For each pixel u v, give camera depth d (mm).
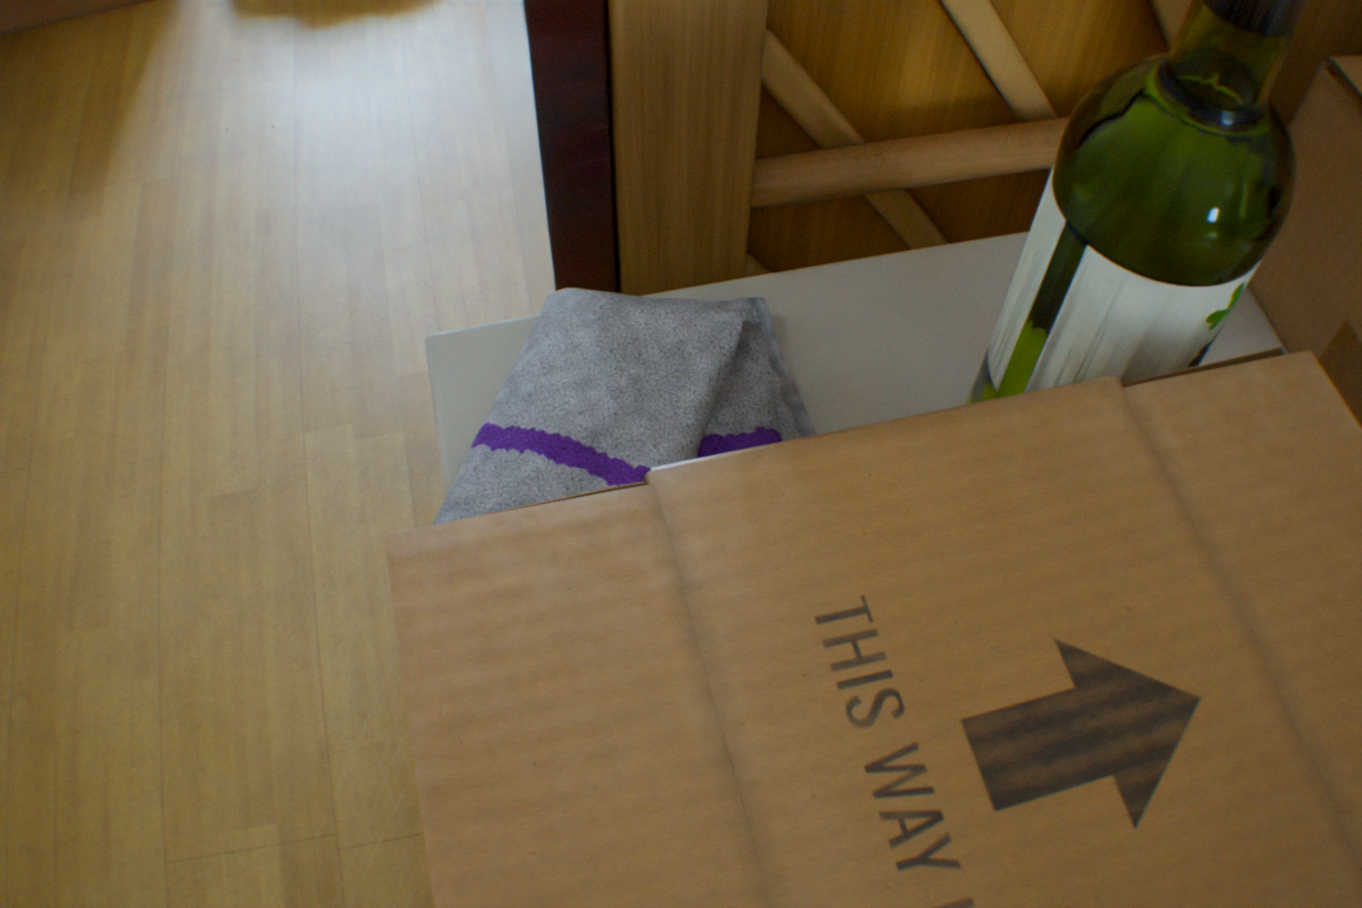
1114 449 301
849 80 591
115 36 1882
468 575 275
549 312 502
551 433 453
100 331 1474
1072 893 232
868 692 260
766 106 593
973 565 280
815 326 534
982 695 260
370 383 1427
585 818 241
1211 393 313
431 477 1347
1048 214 344
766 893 233
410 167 1665
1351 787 244
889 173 586
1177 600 274
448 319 1491
